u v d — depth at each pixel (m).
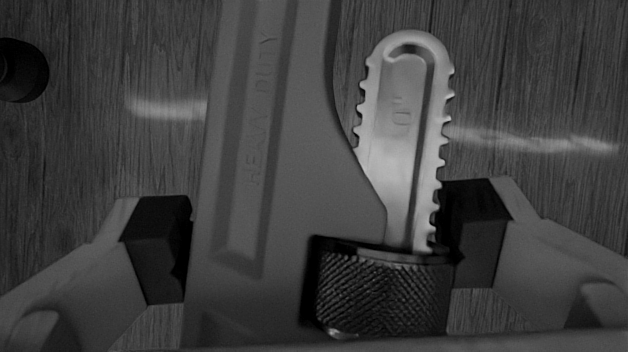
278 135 0.088
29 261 0.445
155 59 0.424
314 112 0.087
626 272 0.070
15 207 0.440
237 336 0.094
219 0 0.418
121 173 0.435
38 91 0.421
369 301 0.081
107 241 0.085
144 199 0.096
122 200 0.096
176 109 0.428
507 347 0.052
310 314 0.091
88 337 0.082
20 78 0.402
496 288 0.092
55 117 0.431
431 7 0.414
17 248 0.444
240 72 0.091
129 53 0.424
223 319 0.091
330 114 0.087
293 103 0.087
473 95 0.420
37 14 0.423
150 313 0.447
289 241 0.088
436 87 0.087
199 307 0.091
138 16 0.421
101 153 0.433
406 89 0.089
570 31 0.413
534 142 0.423
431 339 0.054
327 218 0.087
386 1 0.414
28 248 0.444
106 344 0.086
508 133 0.423
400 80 0.089
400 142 0.089
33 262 0.445
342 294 0.083
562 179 0.425
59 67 0.427
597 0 0.410
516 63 0.417
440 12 0.414
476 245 0.087
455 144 0.425
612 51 0.413
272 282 0.089
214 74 0.090
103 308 0.084
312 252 0.097
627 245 0.430
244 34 0.090
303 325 0.089
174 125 0.429
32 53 0.408
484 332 0.441
